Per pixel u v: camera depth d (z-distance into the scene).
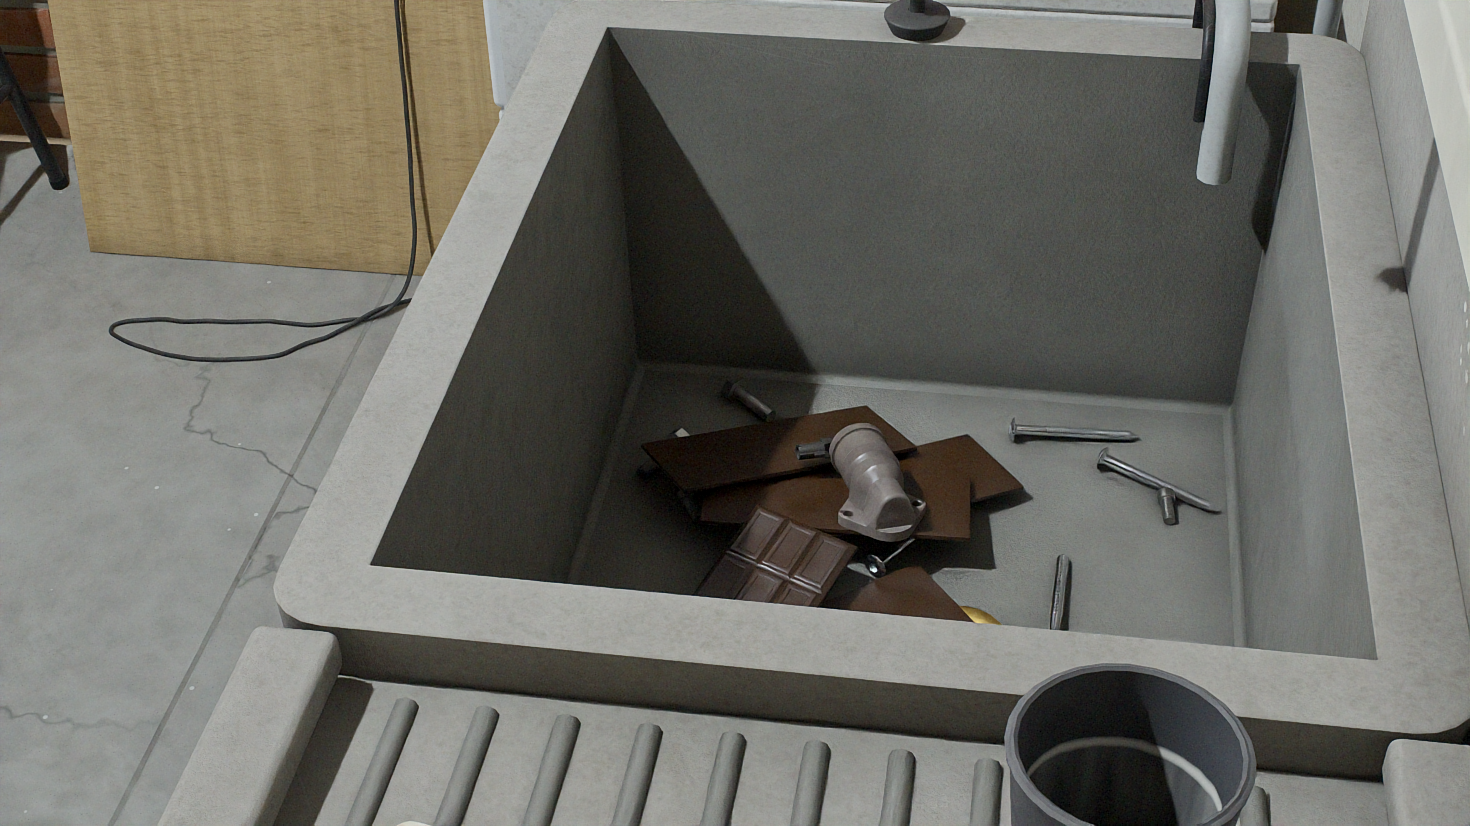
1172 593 1.258
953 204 1.339
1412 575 0.877
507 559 1.133
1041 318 1.382
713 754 0.843
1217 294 1.348
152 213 2.620
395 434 0.971
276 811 0.805
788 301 1.407
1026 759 0.727
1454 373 0.919
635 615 0.868
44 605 2.130
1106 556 1.287
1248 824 0.802
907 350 1.416
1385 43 1.174
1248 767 0.689
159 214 2.619
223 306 2.560
